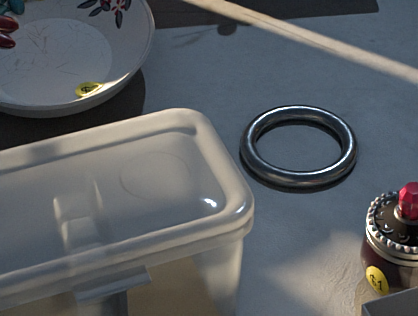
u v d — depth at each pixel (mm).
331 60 712
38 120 666
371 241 528
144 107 674
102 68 695
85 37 724
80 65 698
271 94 683
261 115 653
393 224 525
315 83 692
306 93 683
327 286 551
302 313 536
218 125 659
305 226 586
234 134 651
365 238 537
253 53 720
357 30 740
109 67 695
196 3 772
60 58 706
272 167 615
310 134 650
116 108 674
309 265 563
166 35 739
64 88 678
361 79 694
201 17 757
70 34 728
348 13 758
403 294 468
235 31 742
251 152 626
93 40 721
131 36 705
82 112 671
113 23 726
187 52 722
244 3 771
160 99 681
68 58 705
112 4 735
